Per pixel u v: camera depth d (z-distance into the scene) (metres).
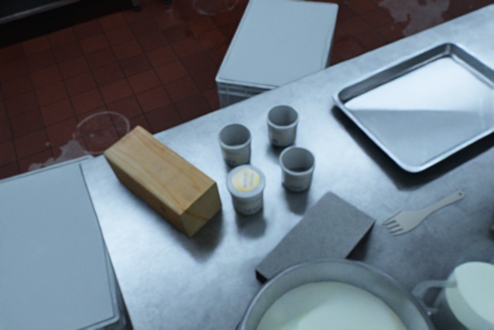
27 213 1.331
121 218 0.796
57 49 2.507
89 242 1.261
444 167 0.833
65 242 1.264
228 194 0.817
